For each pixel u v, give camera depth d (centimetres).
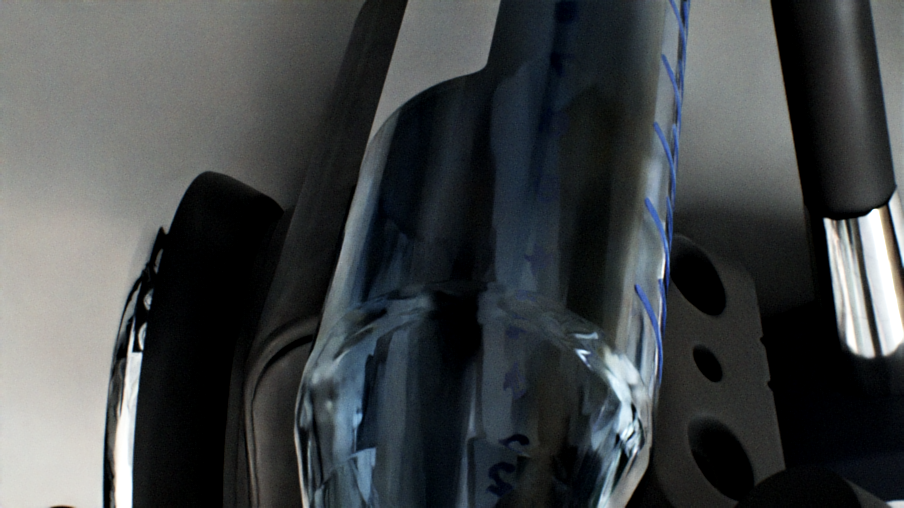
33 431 23.4
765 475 15.1
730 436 15.1
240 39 20.3
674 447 14.5
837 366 19.3
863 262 18.5
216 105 20.7
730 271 16.3
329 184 16.8
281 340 15.4
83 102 20.9
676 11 12.3
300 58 20.3
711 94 20.0
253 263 18.2
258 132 20.9
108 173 21.3
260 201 18.9
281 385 15.5
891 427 18.8
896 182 20.3
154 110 20.9
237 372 17.6
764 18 19.5
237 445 17.4
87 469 23.6
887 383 19.1
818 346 20.0
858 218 18.3
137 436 17.2
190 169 21.2
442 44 11.3
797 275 21.0
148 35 20.4
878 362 19.0
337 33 20.1
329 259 15.9
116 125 21.0
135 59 20.6
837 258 18.5
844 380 19.3
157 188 21.4
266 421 15.7
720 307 16.0
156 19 20.3
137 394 17.3
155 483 17.3
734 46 19.7
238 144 21.0
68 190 21.5
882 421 18.9
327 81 20.4
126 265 22.0
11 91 20.9
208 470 17.4
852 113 17.8
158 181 21.3
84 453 23.5
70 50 20.6
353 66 18.4
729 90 20.0
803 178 18.4
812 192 18.4
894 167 20.2
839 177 18.1
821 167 18.1
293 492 16.0
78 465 23.6
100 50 20.6
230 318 17.7
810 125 18.0
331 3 20.0
